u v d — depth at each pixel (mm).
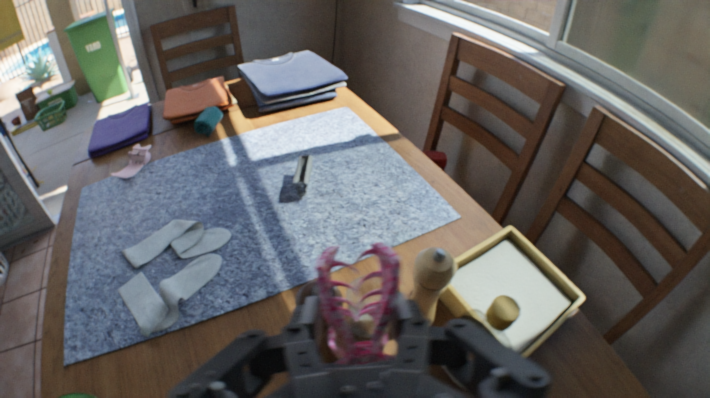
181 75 1407
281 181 712
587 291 843
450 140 1261
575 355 422
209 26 1399
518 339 425
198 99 946
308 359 114
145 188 701
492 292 485
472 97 967
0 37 1725
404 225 622
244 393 122
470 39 896
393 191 690
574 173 704
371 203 664
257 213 644
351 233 608
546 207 805
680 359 548
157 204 663
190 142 838
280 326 480
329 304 158
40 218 1525
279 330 475
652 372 636
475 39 939
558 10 713
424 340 121
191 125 903
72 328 442
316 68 1022
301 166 710
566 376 400
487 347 118
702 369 479
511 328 439
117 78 2789
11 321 1128
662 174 510
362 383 107
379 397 97
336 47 1789
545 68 739
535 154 830
